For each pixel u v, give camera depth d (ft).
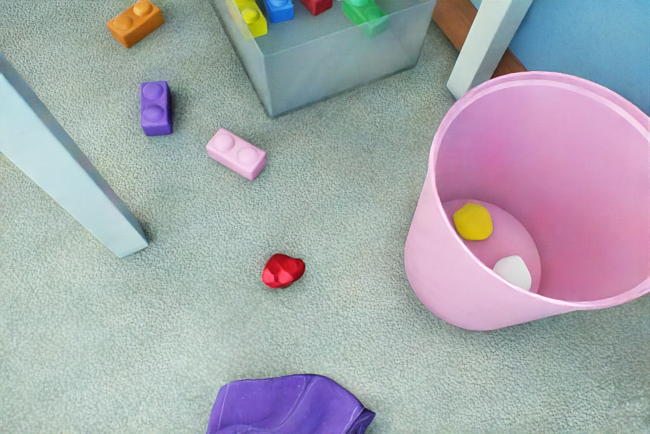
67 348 1.988
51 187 1.511
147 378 1.960
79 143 2.334
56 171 1.460
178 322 2.048
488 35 2.105
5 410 1.892
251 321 2.064
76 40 2.556
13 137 1.270
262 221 2.233
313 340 2.047
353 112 2.474
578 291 1.783
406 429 1.937
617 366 2.068
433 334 2.081
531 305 1.440
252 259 2.164
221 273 2.134
